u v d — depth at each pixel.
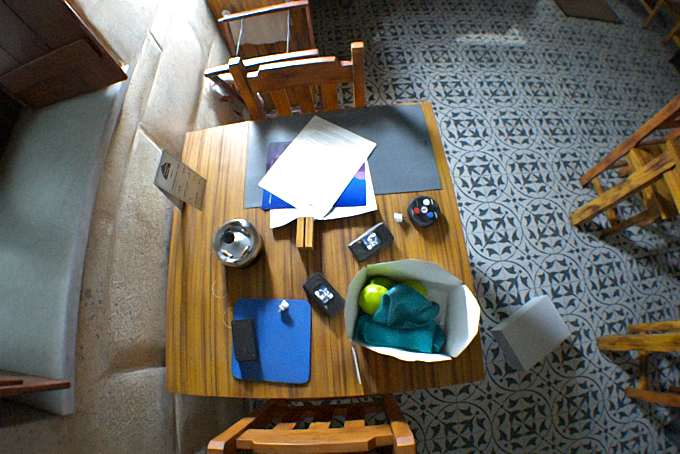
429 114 0.861
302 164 0.839
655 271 1.294
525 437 1.146
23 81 0.512
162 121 0.824
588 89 1.727
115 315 0.580
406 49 1.951
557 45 1.885
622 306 1.269
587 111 1.668
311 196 0.806
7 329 0.434
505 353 1.272
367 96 1.834
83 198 0.505
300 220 0.757
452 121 1.720
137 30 0.675
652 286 1.272
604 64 1.797
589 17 1.983
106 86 0.609
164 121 0.835
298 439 0.531
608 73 1.765
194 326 0.729
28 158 0.574
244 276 0.759
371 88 1.854
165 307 0.778
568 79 1.767
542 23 1.978
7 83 0.503
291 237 0.780
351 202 0.791
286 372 0.671
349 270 0.739
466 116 1.724
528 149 1.616
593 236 1.410
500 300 1.374
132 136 0.685
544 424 1.152
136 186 0.699
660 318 1.209
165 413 0.682
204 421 0.864
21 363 0.409
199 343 0.714
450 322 0.637
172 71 0.874
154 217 0.772
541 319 1.201
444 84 1.818
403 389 0.638
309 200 0.803
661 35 1.891
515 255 1.434
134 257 0.672
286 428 0.616
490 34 1.956
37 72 0.500
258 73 0.824
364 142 0.845
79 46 0.467
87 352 0.482
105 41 0.560
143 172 0.731
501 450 1.143
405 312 0.641
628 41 1.874
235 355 0.673
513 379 1.246
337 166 0.826
